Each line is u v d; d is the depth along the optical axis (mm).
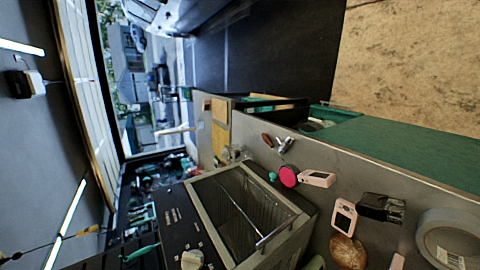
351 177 374
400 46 818
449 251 235
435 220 223
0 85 1134
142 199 3774
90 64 3166
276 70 1646
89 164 2879
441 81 704
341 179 396
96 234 2501
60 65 2281
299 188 522
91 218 2469
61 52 1961
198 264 289
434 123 753
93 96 3106
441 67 695
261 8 1667
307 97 1393
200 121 1349
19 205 1138
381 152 404
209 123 1187
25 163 1298
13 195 1101
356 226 378
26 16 1525
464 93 642
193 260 287
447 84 687
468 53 607
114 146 4329
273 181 571
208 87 3274
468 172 308
